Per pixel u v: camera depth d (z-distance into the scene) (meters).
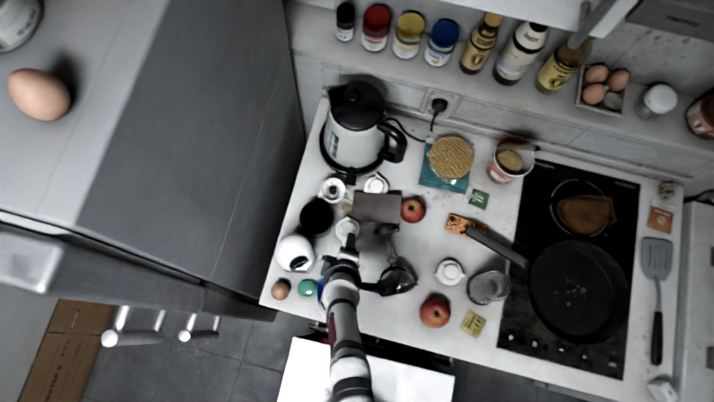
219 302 0.973
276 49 0.921
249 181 0.971
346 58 1.061
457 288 1.098
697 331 1.093
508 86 1.044
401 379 1.044
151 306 0.633
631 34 0.915
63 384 1.713
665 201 1.160
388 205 1.114
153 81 0.489
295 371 1.047
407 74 1.050
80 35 0.464
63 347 1.678
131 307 0.641
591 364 1.048
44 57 0.457
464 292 1.096
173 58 0.519
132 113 0.464
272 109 1.009
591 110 1.002
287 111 1.159
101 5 0.474
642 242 1.121
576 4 0.487
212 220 0.797
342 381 0.534
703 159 1.054
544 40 0.897
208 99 0.647
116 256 0.523
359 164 1.125
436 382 1.042
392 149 1.193
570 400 1.838
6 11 0.425
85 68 0.454
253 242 1.150
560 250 1.114
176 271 0.716
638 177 1.177
